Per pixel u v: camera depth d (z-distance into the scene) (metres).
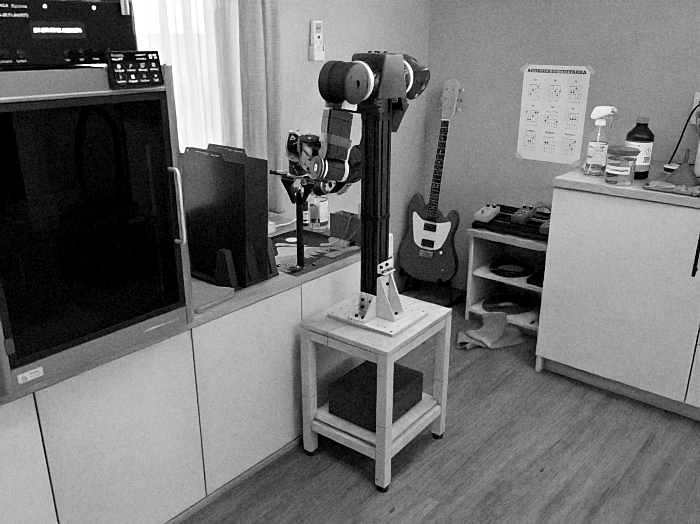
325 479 1.941
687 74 2.448
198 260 1.926
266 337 1.879
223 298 1.749
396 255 3.332
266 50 2.362
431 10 3.085
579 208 2.256
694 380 2.151
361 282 1.911
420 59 3.117
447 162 3.247
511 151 3.003
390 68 1.665
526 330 2.879
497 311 2.944
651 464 2.009
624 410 2.298
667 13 2.439
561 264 2.355
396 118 1.876
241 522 1.770
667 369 2.200
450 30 3.047
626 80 2.595
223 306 1.719
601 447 2.092
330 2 2.561
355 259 2.125
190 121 2.059
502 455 2.052
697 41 2.398
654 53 2.503
